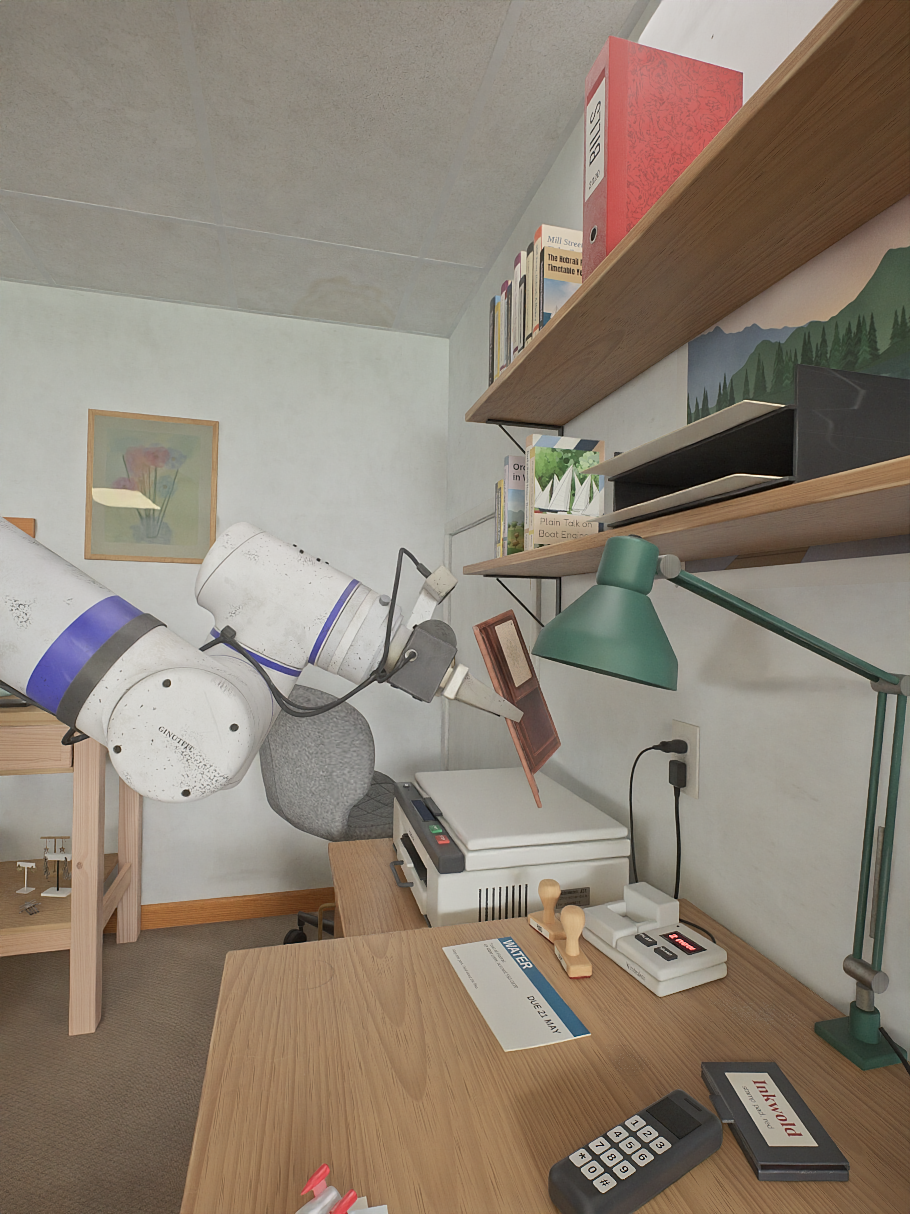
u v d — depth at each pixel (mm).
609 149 827
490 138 1499
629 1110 555
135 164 1606
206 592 608
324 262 2044
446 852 974
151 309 2306
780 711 823
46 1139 1382
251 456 2396
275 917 2395
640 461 712
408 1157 504
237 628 602
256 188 1690
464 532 2330
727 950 824
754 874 864
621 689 1215
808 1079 596
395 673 600
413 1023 668
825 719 754
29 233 1910
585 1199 442
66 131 1498
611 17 1190
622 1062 615
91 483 2242
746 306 894
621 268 809
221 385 2368
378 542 2521
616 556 556
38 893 1913
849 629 724
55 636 442
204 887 2355
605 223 829
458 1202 466
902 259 666
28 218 1836
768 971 777
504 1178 487
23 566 452
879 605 687
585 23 1203
